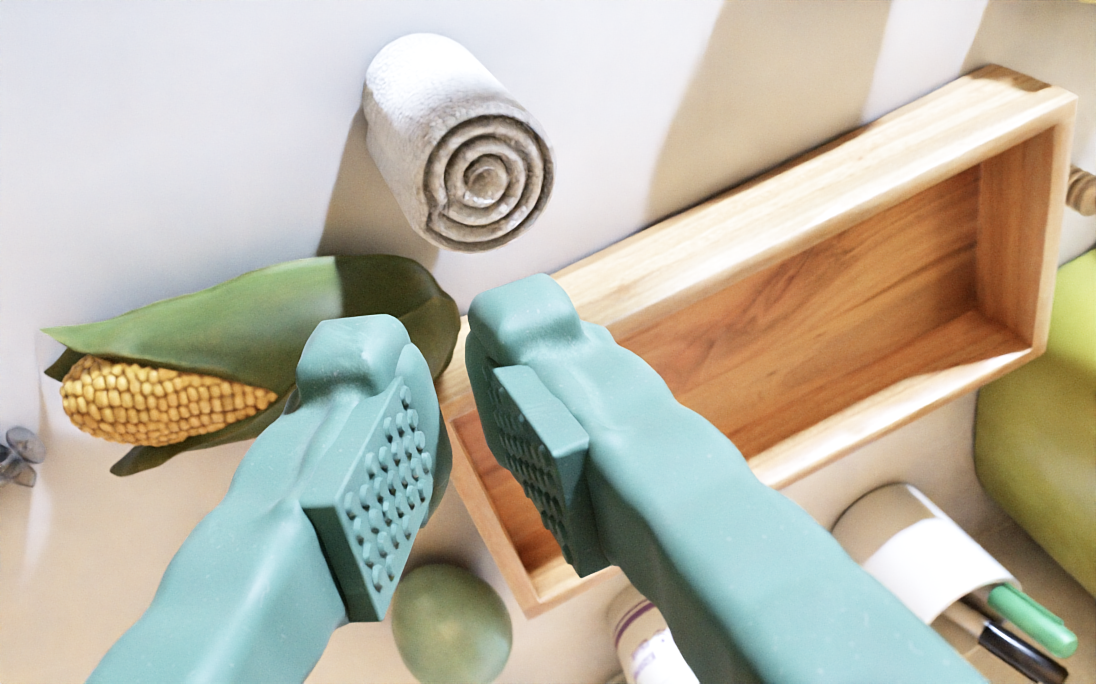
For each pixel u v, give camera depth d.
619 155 0.372
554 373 0.126
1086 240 0.514
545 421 0.117
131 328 0.303
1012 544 0.653
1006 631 0.541
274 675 0.103
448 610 0.428
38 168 0.295
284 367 0.304
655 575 0.103
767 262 0.364
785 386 0.474
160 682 0.091
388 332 0.136
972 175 0.437
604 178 0.375
